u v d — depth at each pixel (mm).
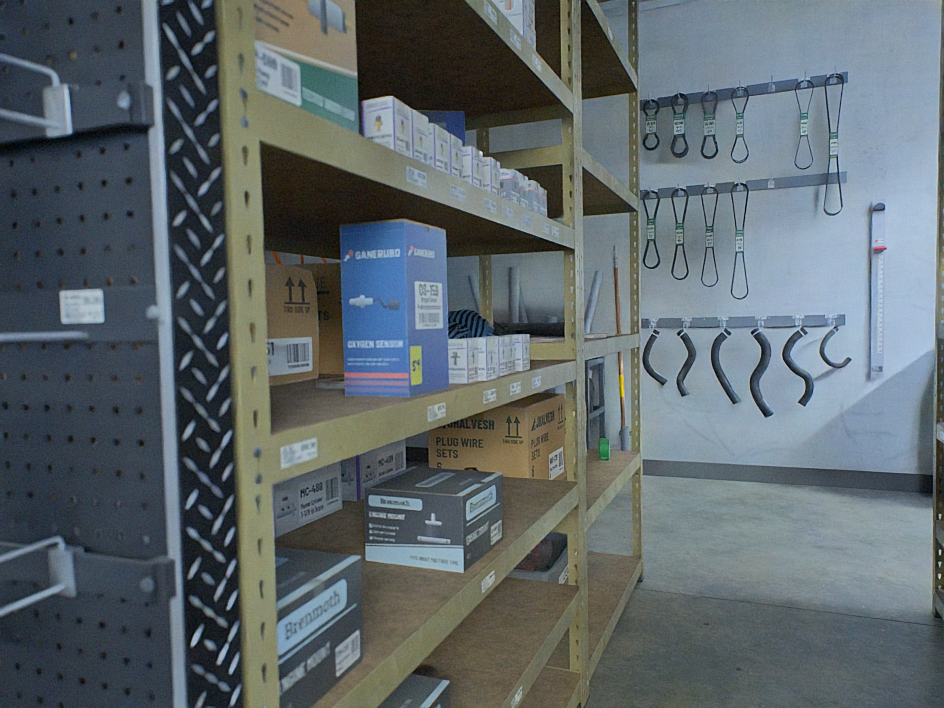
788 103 3937
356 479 1607
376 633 925
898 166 3761
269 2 686
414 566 1173
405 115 923
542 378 1452
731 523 3310
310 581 768
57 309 582
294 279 1220
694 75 4110
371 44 1329
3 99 598
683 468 4255
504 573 1241
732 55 4029
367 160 813
